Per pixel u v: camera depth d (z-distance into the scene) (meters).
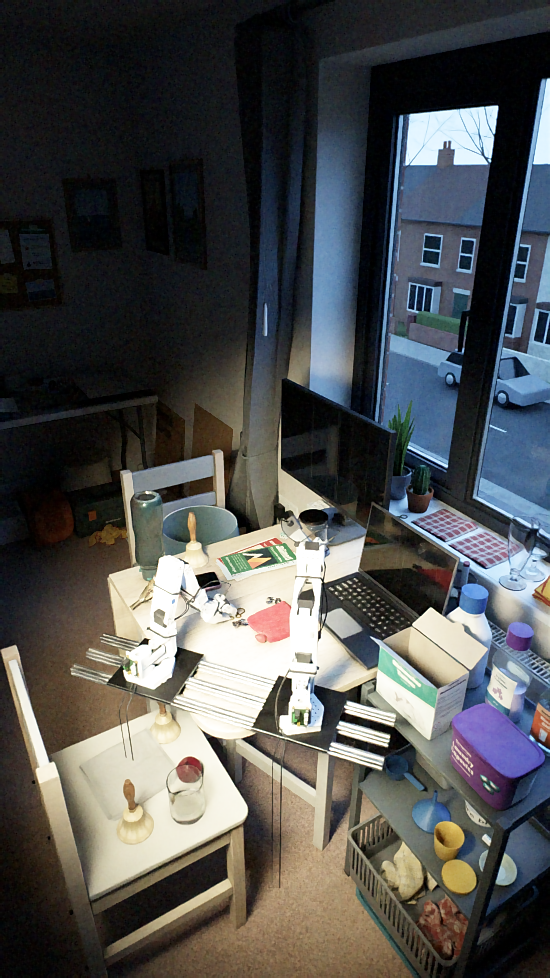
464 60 1.659
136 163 3.301
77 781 1.489
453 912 1.515
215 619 1.496
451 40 1.567
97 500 3.323
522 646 1.261
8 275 3.214
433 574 1.494
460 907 1.284
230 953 1.553
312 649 1.210
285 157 1.985
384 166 2.035
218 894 1.502
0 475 3.615
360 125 2.020
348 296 2.264
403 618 1.560
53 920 1.619
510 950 1.511
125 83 3.147
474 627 1.365
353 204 2.123
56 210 3.218
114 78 3.113
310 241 2.119
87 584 2.963
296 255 2.150
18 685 1.282
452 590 1.553
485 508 1.992
